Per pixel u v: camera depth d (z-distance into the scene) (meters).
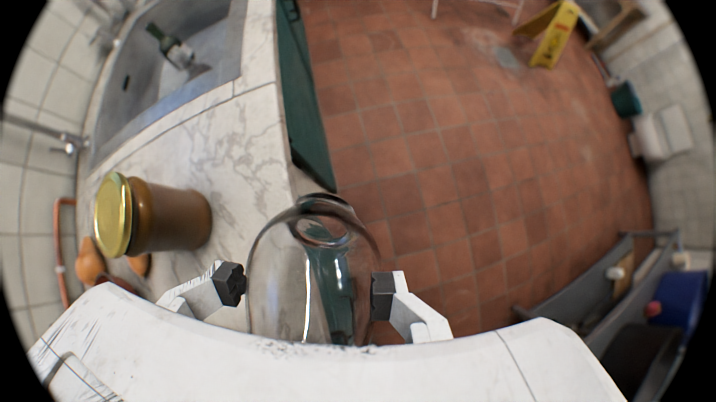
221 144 0.227
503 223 1.069
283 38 0.495
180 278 0.212
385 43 1.225
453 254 1.066
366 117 1.166
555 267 1.014
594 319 0.786
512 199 1.081
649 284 0.378
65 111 0.196
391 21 1.250
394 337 1.028
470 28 1.229
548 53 1.021
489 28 1.228
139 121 0.242
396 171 1.126
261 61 0.239
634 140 0.971
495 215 1.077
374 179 1.126
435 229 1.085
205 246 0.215
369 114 1.168
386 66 1.202
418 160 1.128
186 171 0.226
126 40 0.297
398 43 1.222
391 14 1.260
